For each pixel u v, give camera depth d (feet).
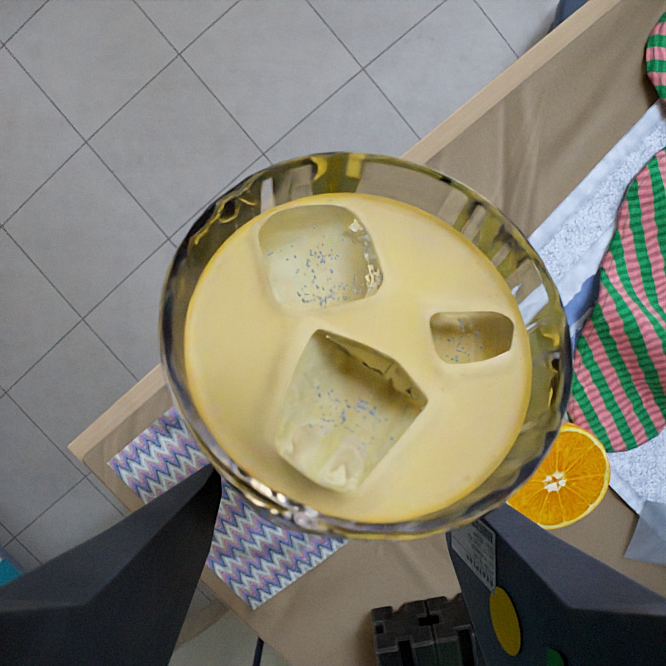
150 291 3.645
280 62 3.386
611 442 0.988
